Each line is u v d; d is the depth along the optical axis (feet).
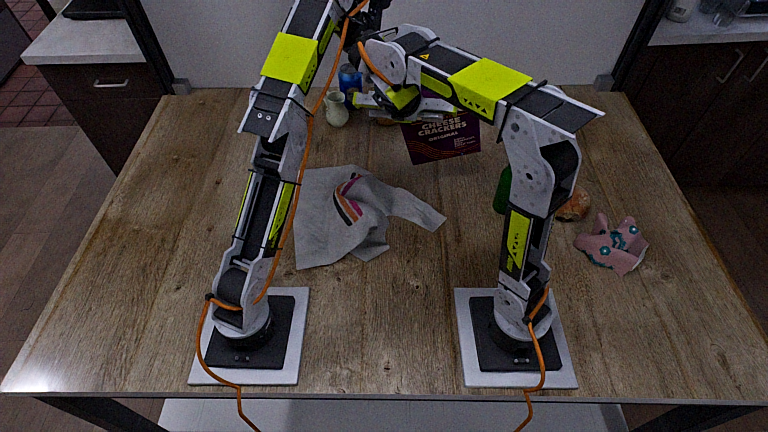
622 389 2.426
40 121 8.343
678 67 4.872
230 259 2.311
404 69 1.877
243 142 3.816
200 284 2.910
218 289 2.274
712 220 6.503
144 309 2.801
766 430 4.703
